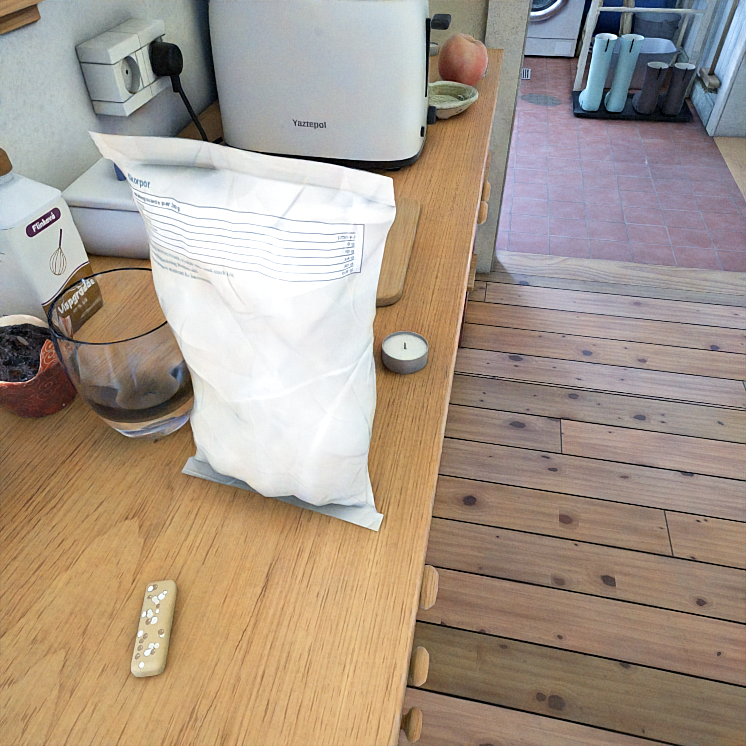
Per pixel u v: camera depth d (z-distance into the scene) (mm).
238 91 782
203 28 961
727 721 1145
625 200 2663
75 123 700
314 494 388
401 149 797
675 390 1787
